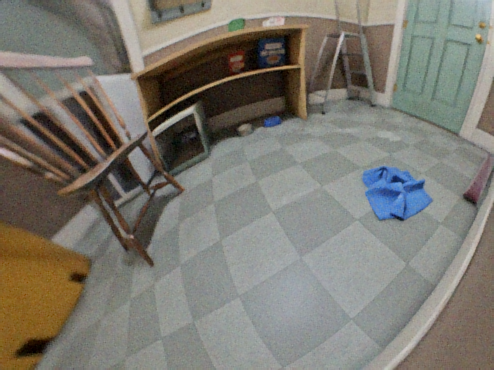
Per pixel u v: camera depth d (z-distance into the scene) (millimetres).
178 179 572
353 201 642
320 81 1580
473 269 273
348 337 299
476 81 1064
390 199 651
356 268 443
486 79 984
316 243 486
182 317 157
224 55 715
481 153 1199
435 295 336
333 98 1822
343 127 1199
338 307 354
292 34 874
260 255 419
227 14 440
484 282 187
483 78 997
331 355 257
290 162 792
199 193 541
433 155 1021
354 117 1408
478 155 1154
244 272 366
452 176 863
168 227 355
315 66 1364
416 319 300
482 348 78
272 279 375
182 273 268
